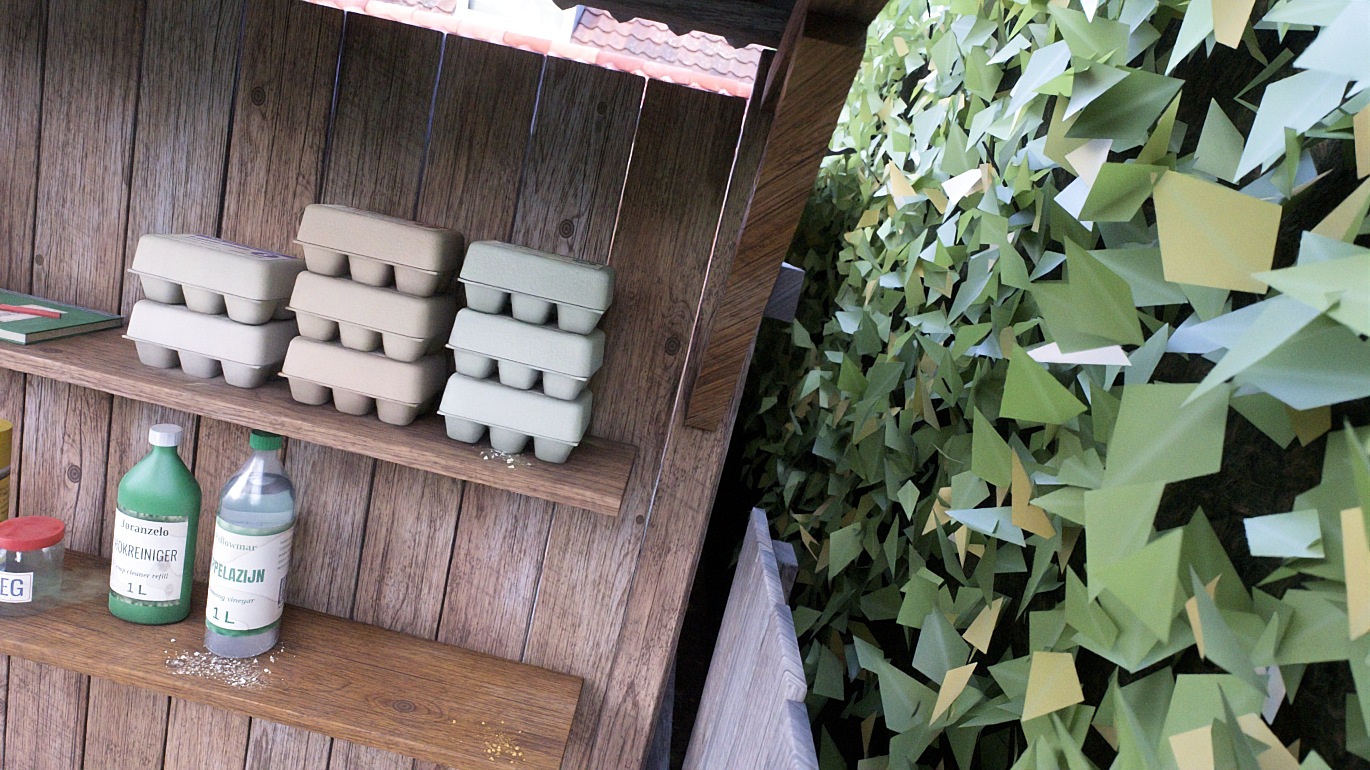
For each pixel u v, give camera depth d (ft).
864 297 5.923
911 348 4.018
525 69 2.956
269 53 3.009
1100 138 2.187
